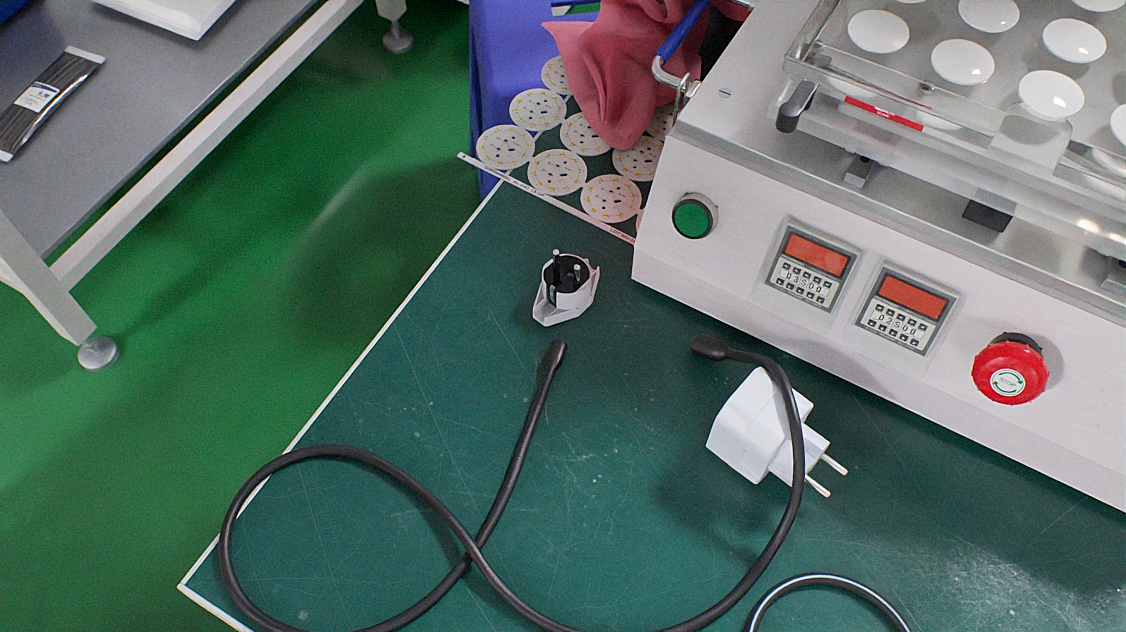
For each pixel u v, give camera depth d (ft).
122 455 4.712
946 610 1.870
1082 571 1.908
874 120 1.848
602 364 2.161
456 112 5.891
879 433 2.068
